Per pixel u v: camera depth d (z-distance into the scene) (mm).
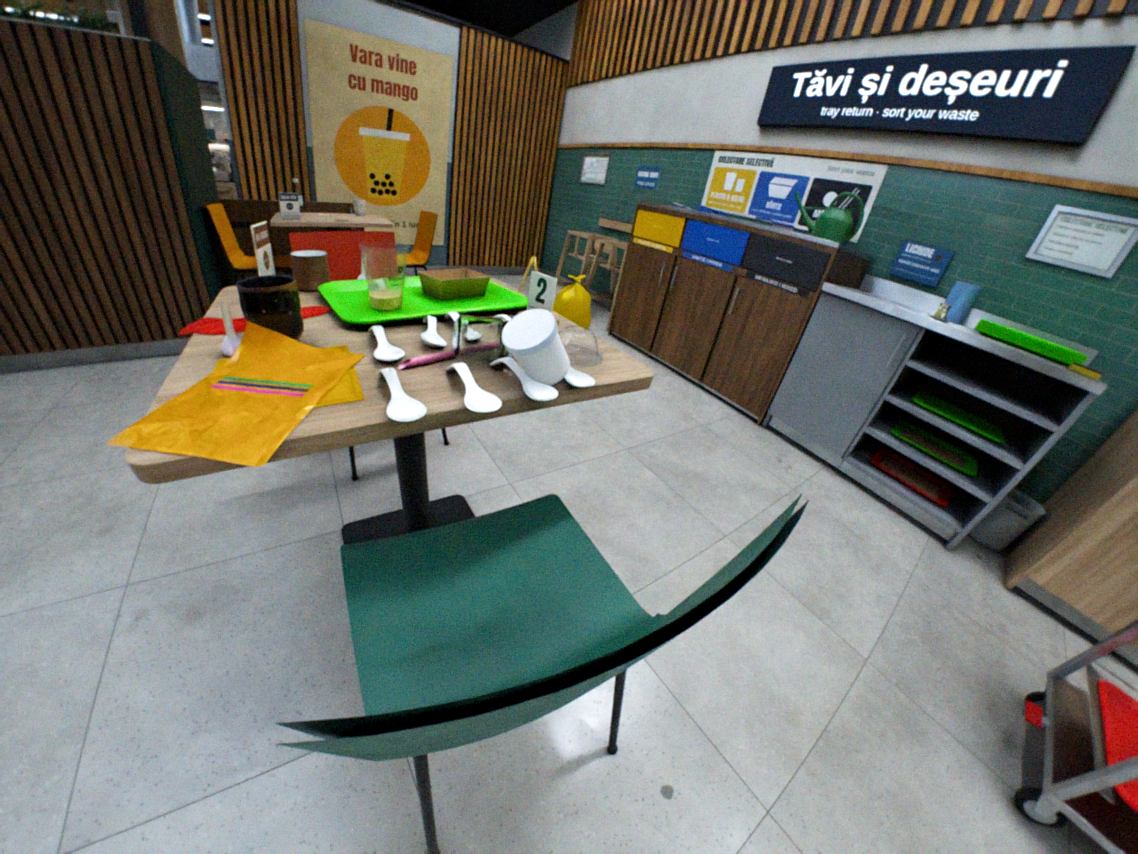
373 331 555
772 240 1865
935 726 778
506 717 183
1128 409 1142
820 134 1959
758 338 2062
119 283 1513
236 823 490
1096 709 614
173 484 1088
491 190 3973
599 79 3307
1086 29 994
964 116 1374
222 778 537
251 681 689
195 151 1613
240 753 577
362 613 474
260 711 646
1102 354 1189
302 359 488
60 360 1507
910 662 940
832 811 623
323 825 520
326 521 1110
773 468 1787
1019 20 1132
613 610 551
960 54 1314
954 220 1543
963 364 1627
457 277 898
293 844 488
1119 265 1093
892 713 809
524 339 464
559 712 768
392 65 2847
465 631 492
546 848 550
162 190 1431
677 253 2406
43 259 1287
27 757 465
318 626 831
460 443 1580
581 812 606
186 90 1500
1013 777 664
